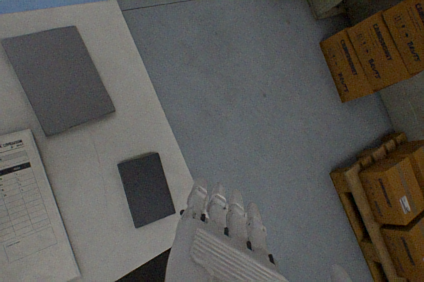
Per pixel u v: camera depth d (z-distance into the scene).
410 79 2.299
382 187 1.892
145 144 0.661
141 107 0.672
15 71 0.558
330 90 2.256
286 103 2.029
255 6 2.056
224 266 0.161
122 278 0.908
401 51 1.818
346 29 2.074
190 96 1.703
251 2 2.046
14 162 0.533
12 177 0.528
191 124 1.675
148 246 0.626
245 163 1.793
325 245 1.966
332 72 2.274
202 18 1.836
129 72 0.674
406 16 1.720
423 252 1.873
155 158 0.651
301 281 1.828
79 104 0.599
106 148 0.622
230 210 0.263
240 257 0.178
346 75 2.186
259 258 0.199
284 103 2.021
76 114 0.593
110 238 0.595
